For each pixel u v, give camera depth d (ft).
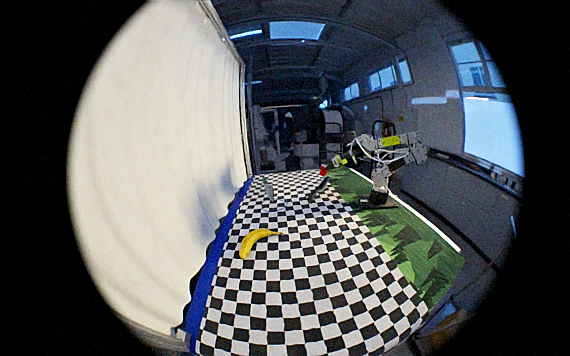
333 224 1.546
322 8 2.595
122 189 0.235
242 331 0.325
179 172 0.915
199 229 1.105
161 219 0.572
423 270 0.523
